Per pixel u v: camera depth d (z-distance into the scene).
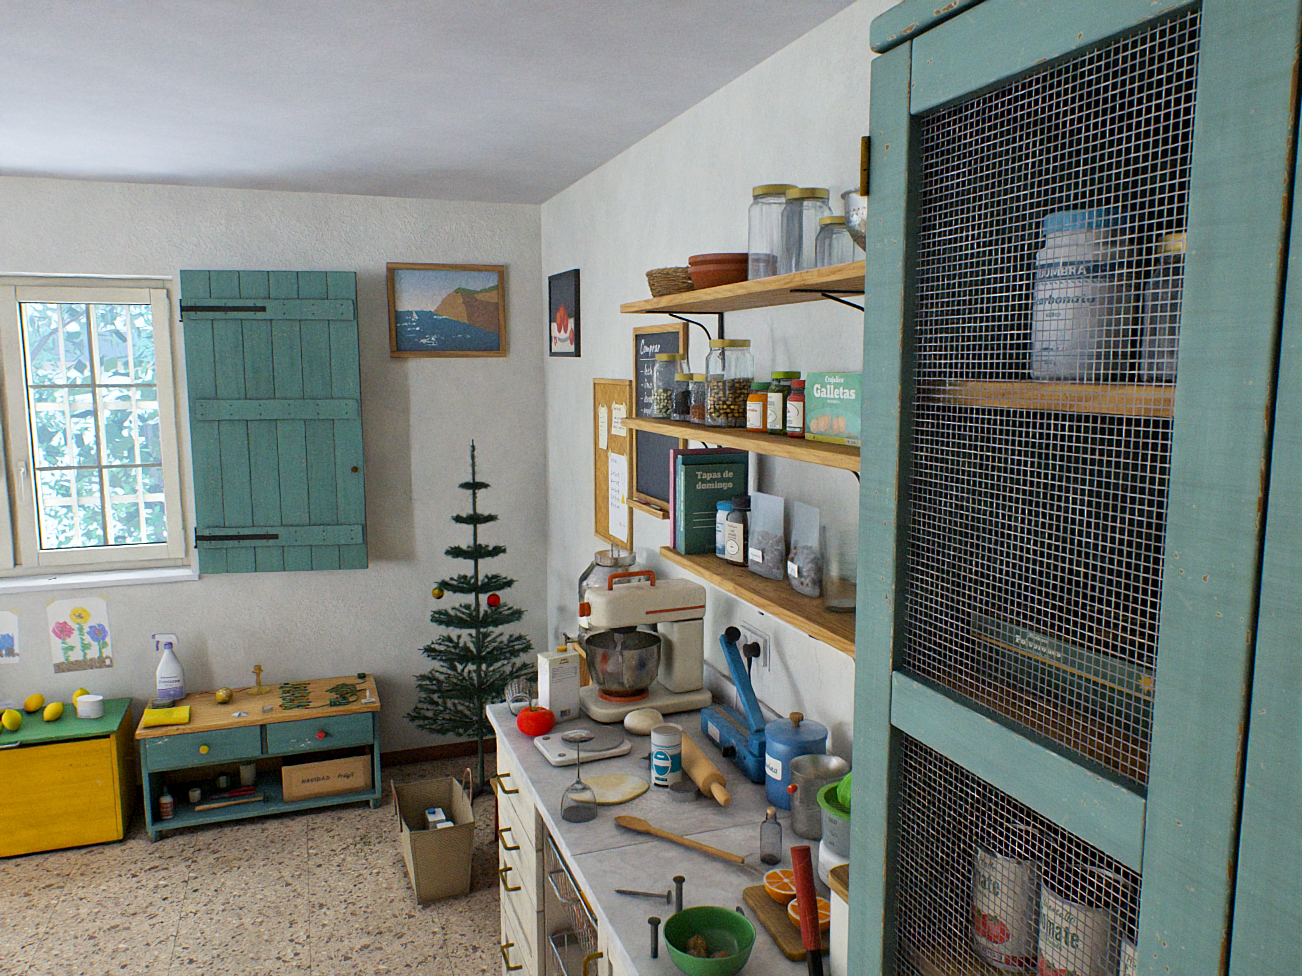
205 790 4.000
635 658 2.460
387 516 4.262
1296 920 0.512
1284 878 0.517
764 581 2.002
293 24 2.013
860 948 0.930
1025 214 0.898
